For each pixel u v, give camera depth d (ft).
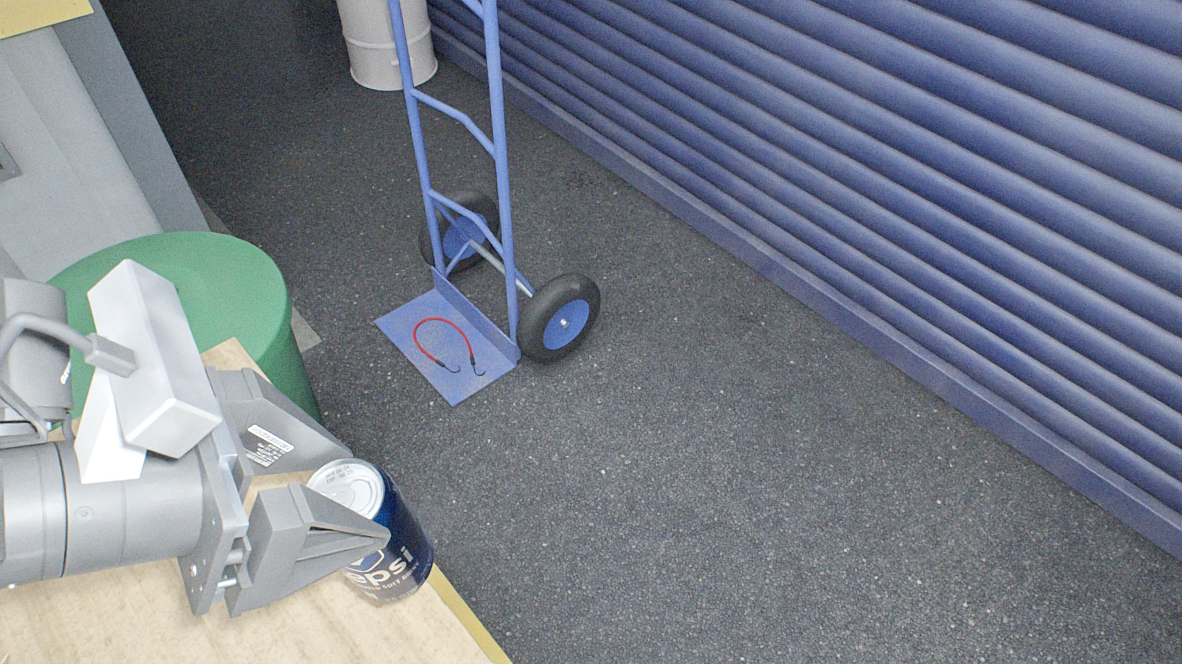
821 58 5.502
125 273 1.021
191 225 6.407
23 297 1.021
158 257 4.332
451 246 6.748
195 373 0.970
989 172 4.966
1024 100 4.581
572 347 6.344
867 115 5.448
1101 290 4.790
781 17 5.593
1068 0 4.127
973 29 4.620
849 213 6.025
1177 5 3.797
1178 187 4.169
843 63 5.390
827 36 5.375
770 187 6.533
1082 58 4.216
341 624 2.096
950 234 5.408
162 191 6.061
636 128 7.536
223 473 1.151
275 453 1.408
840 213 6.137
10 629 2.073
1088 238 4.683
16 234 5.621
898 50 5.025
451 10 9.126
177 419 0.904
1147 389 4.884
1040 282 5.069
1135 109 4.147
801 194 6.326
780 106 6.008
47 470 1.021
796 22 5.513
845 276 6.403
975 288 5.486
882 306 6.244
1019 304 5.271
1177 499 5.100
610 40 7.175
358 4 8.349
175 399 0.887
